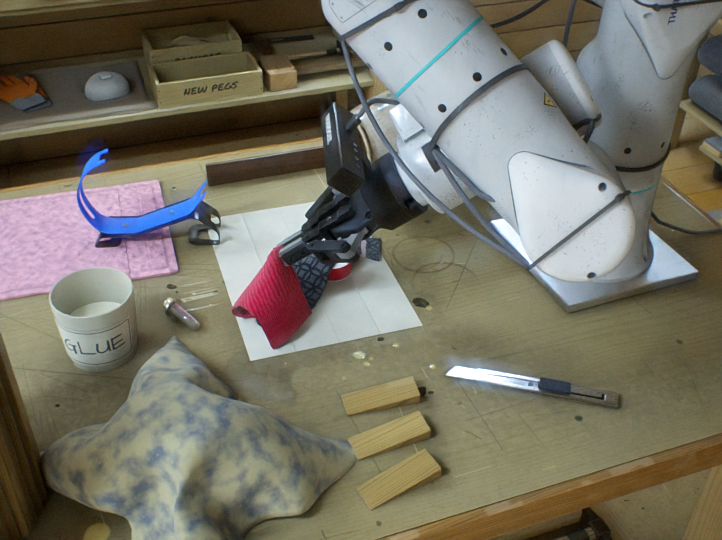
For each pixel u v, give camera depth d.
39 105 2.479
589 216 0.735
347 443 0.885
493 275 1.115
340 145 0.860
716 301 1.082
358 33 0.747
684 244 1.177
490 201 0.776
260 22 2.860
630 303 1.075
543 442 0.894
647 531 1.760
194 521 0.742
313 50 2.840
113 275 0.978
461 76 0.731
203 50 2.627
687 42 0.906
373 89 2.691
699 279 1.116
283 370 0.970
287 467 0.795
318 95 3.097
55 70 2.685
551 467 0.868
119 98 2.538
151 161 2.880
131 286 0.949
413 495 0.838
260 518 0.806
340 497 0.834
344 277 1.101
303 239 0.952
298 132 3.055
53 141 2.851
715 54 2.705
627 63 0.930
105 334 0.928
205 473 0.761
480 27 0.743
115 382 0.951
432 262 1.135
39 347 0.993
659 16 0.875
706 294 1.092
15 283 1.078
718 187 2.815
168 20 2.749
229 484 0.774
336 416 0.917
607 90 0.959
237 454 0.772
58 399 0.929
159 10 2.726
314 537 0.798
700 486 1.853
